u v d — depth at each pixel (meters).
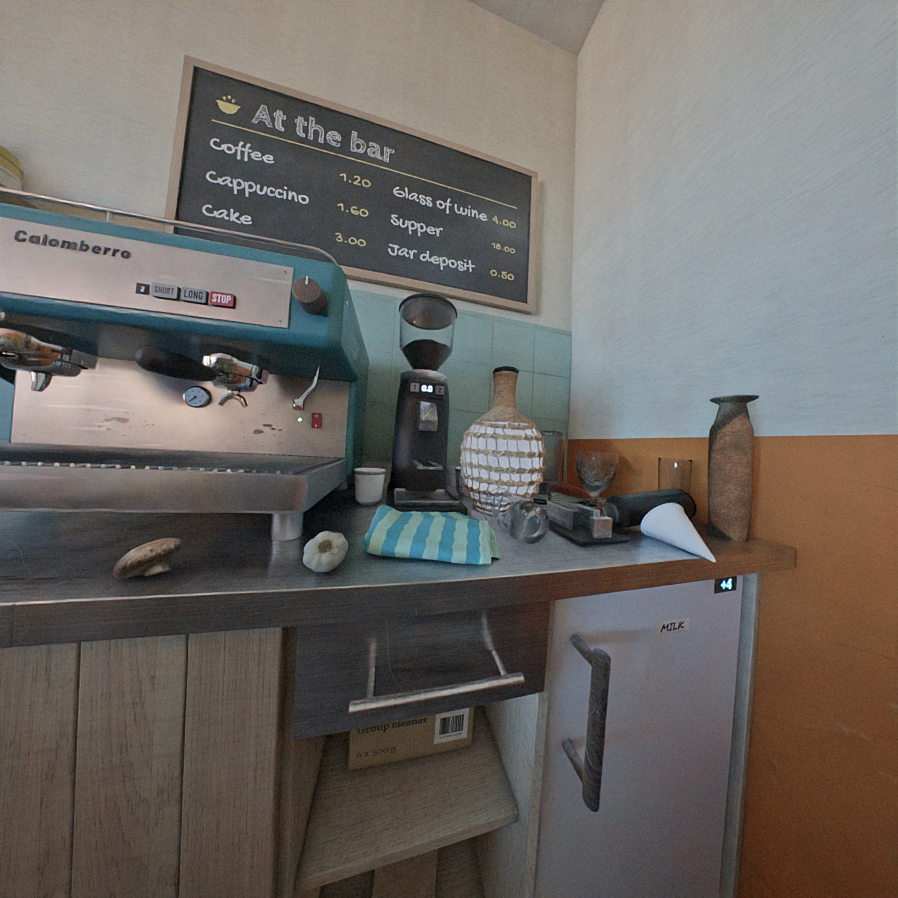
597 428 0.862
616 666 0.377
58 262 0.278
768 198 0.460
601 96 0.898
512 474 0.501
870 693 0.331
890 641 0.320
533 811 0.329
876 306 0.345
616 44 0.836
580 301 0.974
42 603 0.182
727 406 0.451
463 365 0.902
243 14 0.741
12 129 0.614
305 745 0.303
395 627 0.268
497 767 0.403
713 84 0.552
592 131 0.939
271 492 0.283
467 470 0.566
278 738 0.243
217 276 0.318
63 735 0.201
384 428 0.837
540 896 0.346
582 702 0.362
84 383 0.449
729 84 0.523
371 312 0.827
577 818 0.361
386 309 0.838
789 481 0.421
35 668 0.197
